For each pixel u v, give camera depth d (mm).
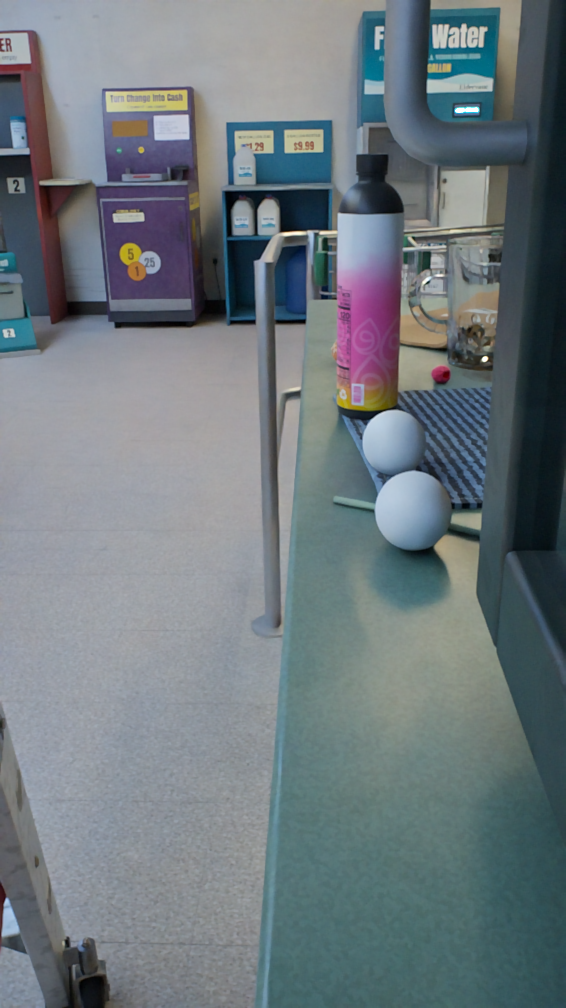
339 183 5957
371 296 683
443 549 501
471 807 305
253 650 2059
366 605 441
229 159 5888
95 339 5540
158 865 1444
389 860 283
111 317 5819
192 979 1244
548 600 267
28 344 5124
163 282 5714
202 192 6019
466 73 5070
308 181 5920
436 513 475
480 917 262
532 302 271
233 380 4483
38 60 5709
